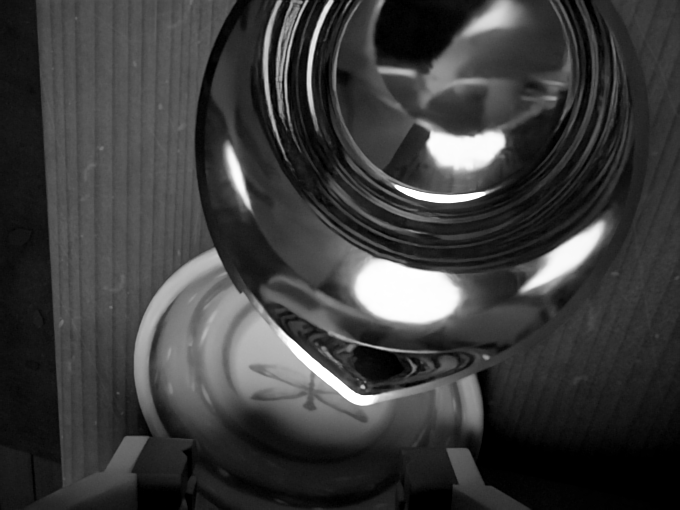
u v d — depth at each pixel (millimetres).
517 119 154
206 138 101
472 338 104
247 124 120
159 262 199
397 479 193
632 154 90
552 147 154
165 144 183
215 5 164
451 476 131
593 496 173
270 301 105
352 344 106
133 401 224
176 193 188
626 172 93
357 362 105
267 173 128
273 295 107
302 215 135
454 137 159
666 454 184
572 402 185
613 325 173
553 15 144
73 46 178
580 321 175
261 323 188
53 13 175
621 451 187
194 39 169
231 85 107
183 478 130
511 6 145
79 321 216
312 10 149
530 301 105
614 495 174
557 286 101
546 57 147
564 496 172
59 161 193
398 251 150
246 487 203
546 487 175
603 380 180
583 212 117
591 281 93
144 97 179
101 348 218
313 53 156
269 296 106
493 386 189
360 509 196
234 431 204
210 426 202
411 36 152
